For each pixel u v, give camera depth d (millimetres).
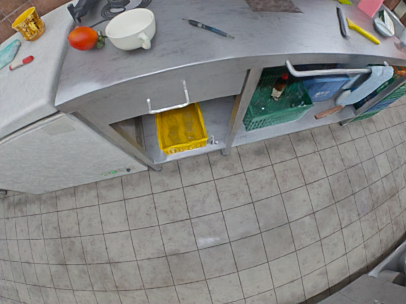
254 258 964
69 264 910
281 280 915
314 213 1040
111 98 339
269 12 378
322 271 917
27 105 296
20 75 329
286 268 938
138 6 378
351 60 377
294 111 876
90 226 1003
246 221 1033
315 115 967
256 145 1177
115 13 375
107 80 306
